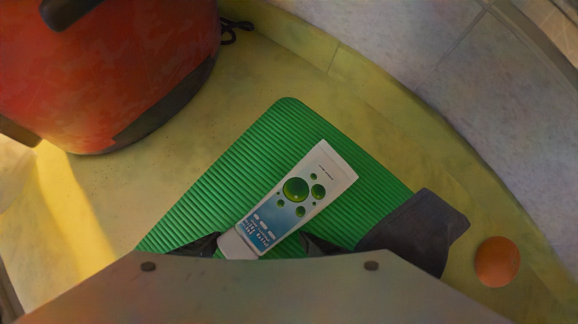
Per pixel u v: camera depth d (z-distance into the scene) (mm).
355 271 66
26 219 170
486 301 152
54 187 190
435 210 182
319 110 240
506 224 173
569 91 68
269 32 271
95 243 172
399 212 193
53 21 61
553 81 76
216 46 227
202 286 57
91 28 92
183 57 177
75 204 185
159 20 129
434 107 192
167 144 217
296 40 250
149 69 152
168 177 204
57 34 77
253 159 211
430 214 183
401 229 185
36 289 140
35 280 144
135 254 75
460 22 114
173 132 223
